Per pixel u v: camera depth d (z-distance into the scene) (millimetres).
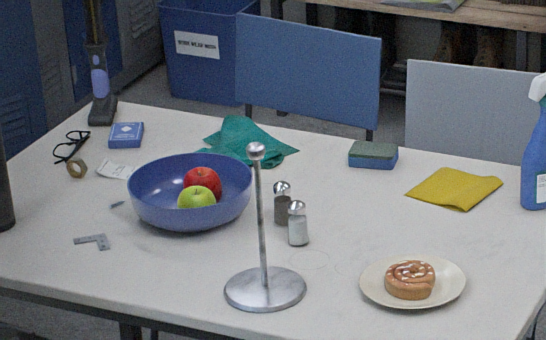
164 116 3313
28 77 4488
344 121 3587
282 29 3591
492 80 3317
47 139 3217
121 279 2695
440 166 3076
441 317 2568
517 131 3339
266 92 3668
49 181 3042
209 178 2893
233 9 5192
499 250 2768
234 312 2592
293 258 2753
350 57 3525
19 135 4531
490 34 4818
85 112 3338
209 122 3282
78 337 3874
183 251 2782
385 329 2537
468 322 2553
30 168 3095
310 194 2975
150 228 2861
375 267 2690
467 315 2573
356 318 2569
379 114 5064
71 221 2891
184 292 2653
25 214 2918
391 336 2518
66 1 4796
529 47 4955
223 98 5126
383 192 2979
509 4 4693
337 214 2900
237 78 3696
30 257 2770
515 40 4962
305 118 5044
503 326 2540
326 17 5196
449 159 3104
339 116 3590
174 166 2975
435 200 2936
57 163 3110
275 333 2531
